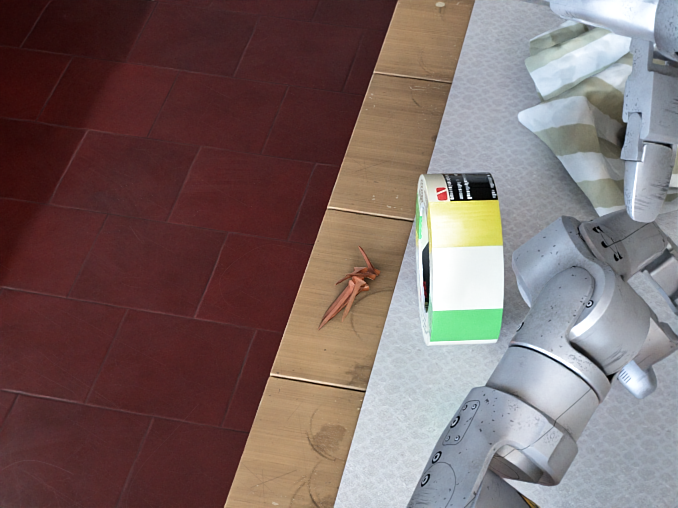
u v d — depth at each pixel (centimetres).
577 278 87.6
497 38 145.5
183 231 255.0
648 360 99.1
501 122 136.5
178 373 232.4
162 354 235.2
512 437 83.7
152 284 246.1
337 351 116.9
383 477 107.9
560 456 84.9
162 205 259.7
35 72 286.1
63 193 261.7
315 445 110.3
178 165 267.2
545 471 85.0
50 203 259.9
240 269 248.6
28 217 257.3
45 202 260.1
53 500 215.2
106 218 257.3
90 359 234.3
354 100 280.5
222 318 240.7
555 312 86.8
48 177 264.7
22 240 253.3
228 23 297.6
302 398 113.5
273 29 296.3
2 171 265.8
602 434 110.8
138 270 248.3
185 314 241.3
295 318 119.4
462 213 109.5
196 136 272.9
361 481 107.6
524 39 145.5
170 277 247.2
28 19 298.3
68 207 259.2
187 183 263.7
